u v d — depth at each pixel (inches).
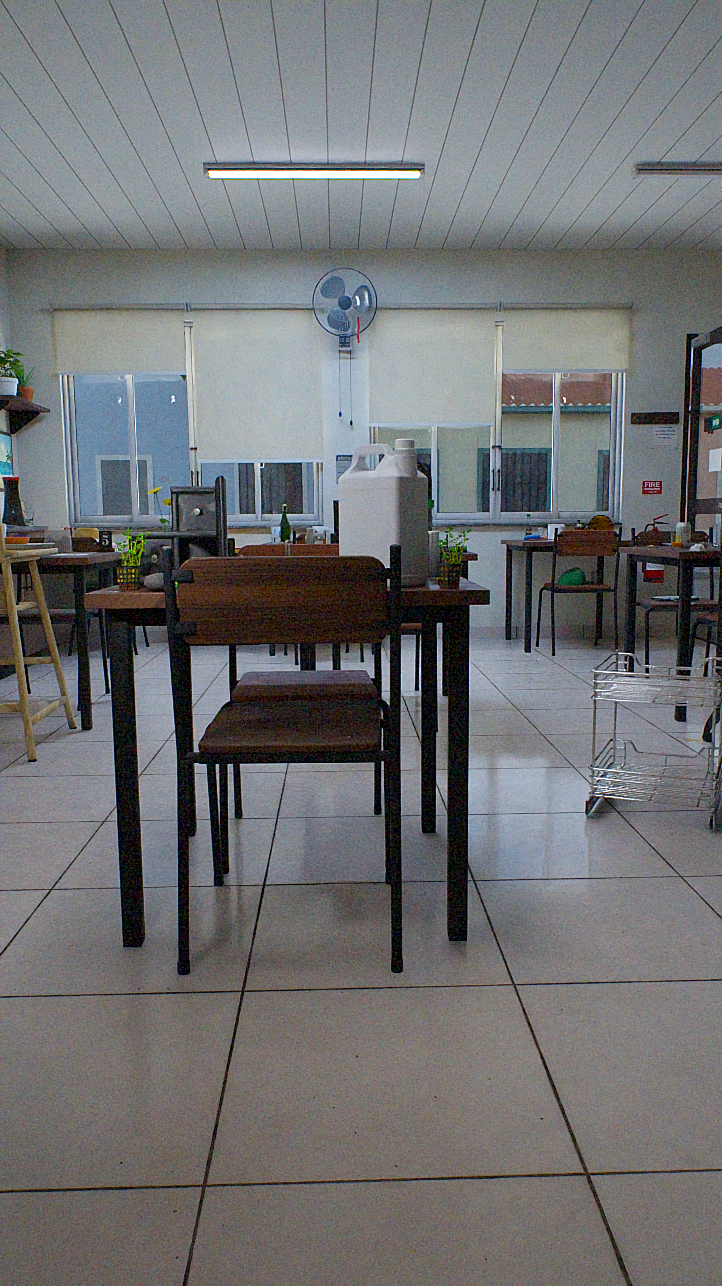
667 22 143.91
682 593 157.24
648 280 265.04
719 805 112.96
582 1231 45.41
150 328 260.85
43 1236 45.39
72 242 253.05
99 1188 48.65
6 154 192.73
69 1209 47.17
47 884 89.94
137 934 76.28
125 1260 43.87
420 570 75.86
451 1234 45.29
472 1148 51.50
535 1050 60.98
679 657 158.84
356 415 267.57
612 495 276.15
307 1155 51.04
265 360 263.02
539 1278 42.61
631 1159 50.50
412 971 71.86
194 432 268.54
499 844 99.98
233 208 227.04
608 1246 44.46
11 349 262.09
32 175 204.40
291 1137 52.55
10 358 242.02
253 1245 44.71
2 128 180.18
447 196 219.98
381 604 68.29
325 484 269.95
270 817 109.86
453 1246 44.54
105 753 141.37
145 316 260.37
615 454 274.70
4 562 136.98
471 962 73.25
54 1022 64.94
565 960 73.44
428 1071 58.76
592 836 102.26
